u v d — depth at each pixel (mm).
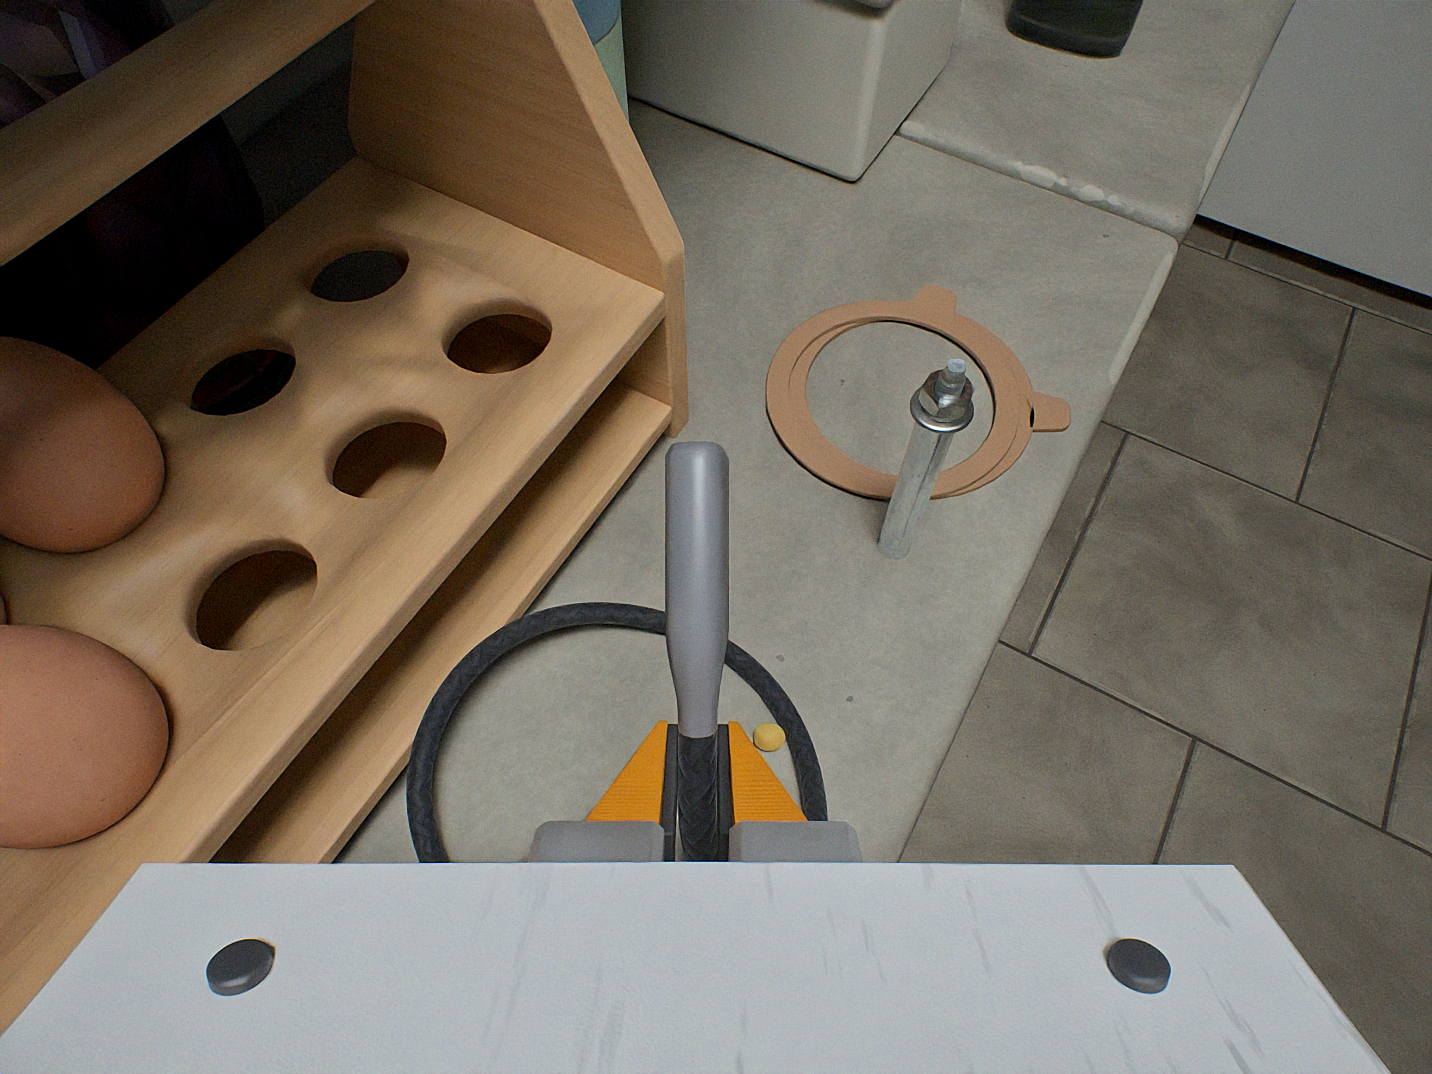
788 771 284
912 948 101
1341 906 1127
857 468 340
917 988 96
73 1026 90
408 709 271
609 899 106
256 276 283
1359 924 1117
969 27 489
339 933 101
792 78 395
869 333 377
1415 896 1135
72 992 94
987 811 1177
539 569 295
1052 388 364
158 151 180
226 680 216
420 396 260
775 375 359
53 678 177
